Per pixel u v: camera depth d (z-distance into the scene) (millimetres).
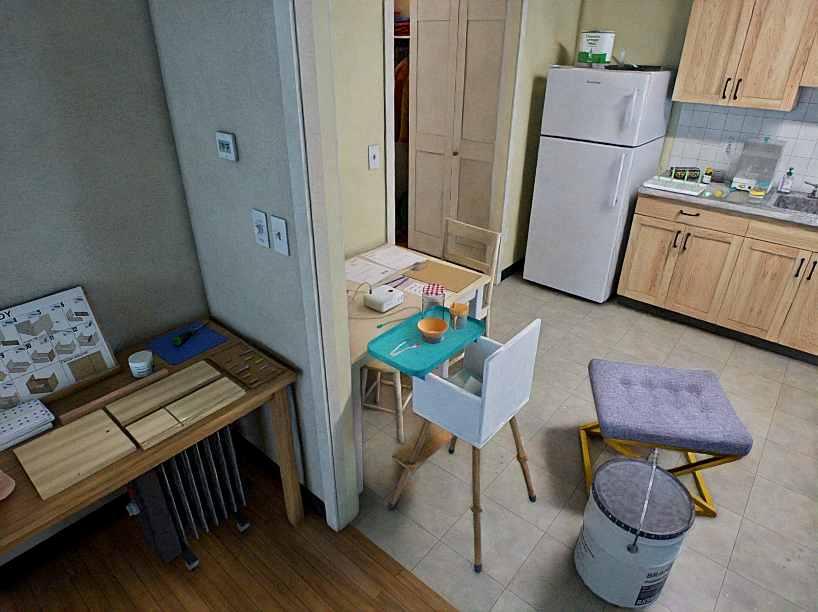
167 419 1465
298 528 2006
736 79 2958
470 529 2010
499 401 1660
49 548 1846
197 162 1692
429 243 4475
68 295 1603
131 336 1846
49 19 1370
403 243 4799
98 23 1461
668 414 1967
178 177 1796
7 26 1306
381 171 2596
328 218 1426
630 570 1634
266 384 1643
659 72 3059
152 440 1387
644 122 3130
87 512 1925
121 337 1818
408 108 4223
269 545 1936
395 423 2563
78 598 1732
